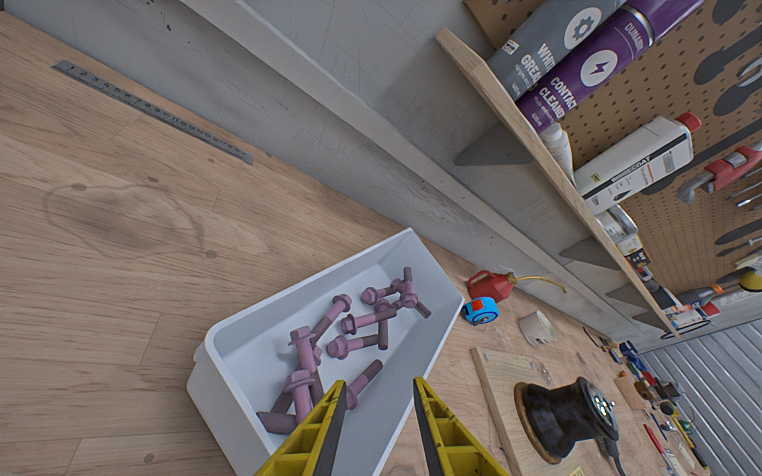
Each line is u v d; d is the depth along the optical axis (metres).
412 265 0.466
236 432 0.181
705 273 1.177
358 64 0.397
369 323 0.359
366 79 0.414
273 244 0.363
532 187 0.646
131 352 0.211
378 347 0.350
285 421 0.226
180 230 0.290
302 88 0.390
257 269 0.326
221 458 0.211
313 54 0.380
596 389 0.473
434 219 0.682
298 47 0.365
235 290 0.293
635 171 0.494
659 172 0.505
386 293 0.433
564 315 1.298
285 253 0.368
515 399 0.517
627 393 1.171
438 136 0.506
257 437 0.162
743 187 0.733
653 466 0.914
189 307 0.255
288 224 0.403
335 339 0.314
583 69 0.336
